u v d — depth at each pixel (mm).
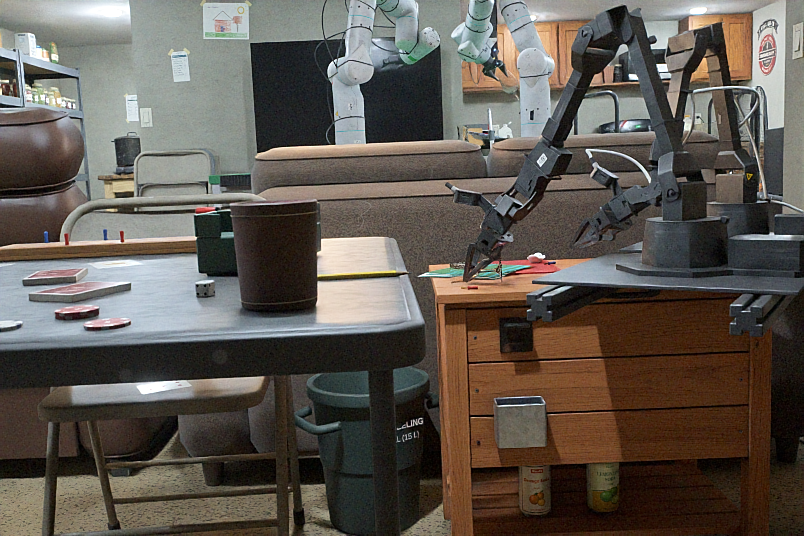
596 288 1357
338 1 5003
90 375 659
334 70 3343
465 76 7756
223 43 5032
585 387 1514
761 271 1222
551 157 1472
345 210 2046
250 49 4839
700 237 1273
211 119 5090
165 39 5028
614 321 1499
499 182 2103
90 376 659
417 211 2043
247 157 5120
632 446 1529
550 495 1669
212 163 4784
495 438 1504
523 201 2047
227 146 5111
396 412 1817
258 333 668
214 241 1010
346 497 1857
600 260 1494
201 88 5066
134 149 7618
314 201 756
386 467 708
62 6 6162
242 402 1420
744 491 1557
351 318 698
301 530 1917
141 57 5041
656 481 1824
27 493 2215
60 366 657
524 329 1496
